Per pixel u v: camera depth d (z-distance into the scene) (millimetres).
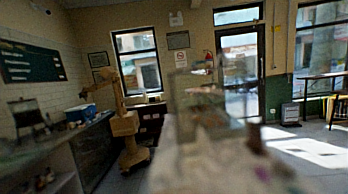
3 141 1231
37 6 1874
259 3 2579
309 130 2522
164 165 737
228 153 763
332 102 2586
